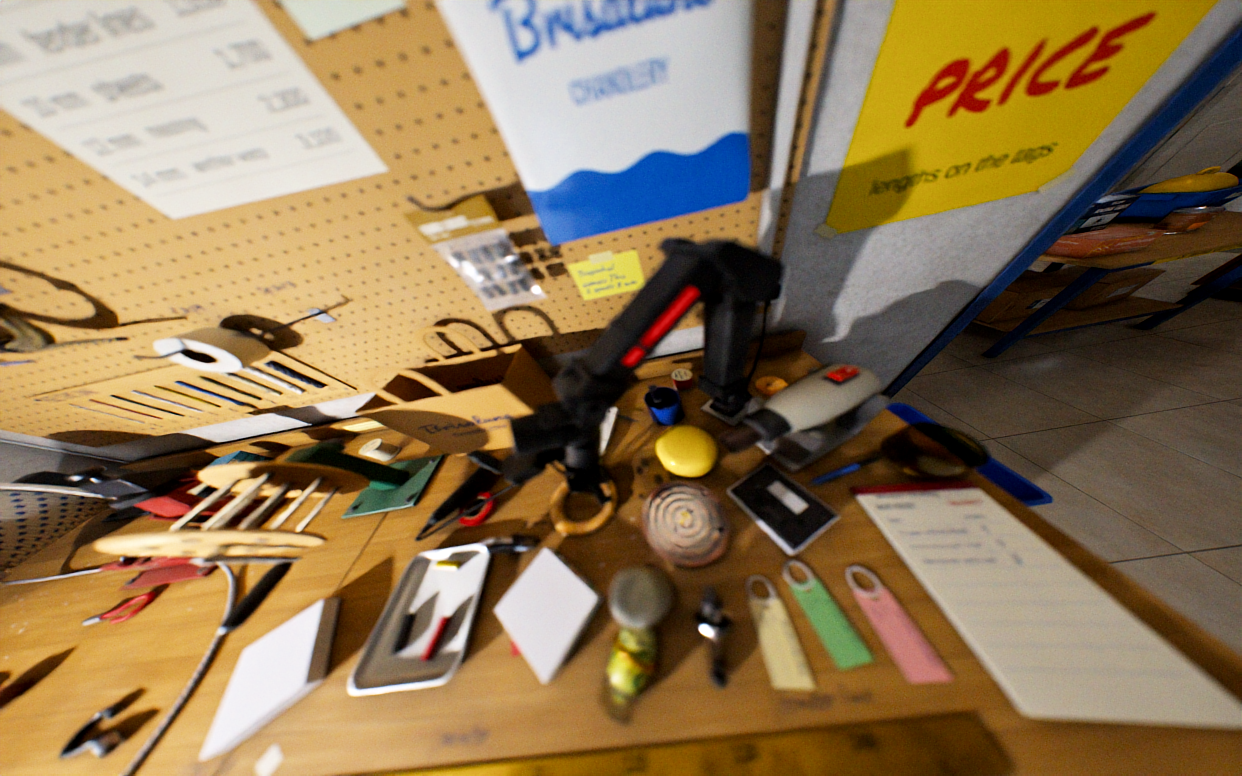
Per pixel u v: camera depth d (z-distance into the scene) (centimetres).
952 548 28.8
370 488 53.4
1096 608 23.6
